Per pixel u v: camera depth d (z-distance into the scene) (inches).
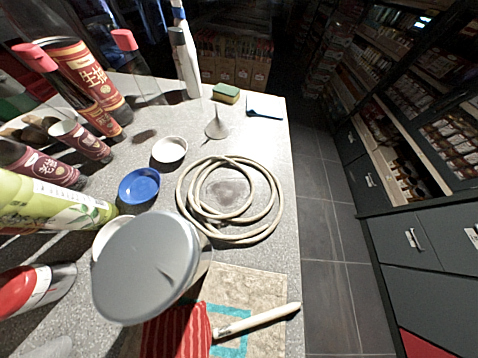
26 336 5.55
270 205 10.38
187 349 5.70
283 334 6.82
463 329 20.93
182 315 6.29
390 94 42.26
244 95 18.58
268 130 15.30
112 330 6.16
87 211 6.74
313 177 55.45
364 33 54.78
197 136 13.56
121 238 3.75
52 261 7.15
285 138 14.98
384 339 31.34
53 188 5.44
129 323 2.77
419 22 32.17
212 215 9.16
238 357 6.18
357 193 49.20
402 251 32.32
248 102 16.77
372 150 46.49
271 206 10.42
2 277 4.92
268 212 10.47
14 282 4.91
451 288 23.28
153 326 5.84
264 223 10.01
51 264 6.26
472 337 19.87
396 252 33.59
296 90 93.60
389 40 43.32
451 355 21.57
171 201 9.97
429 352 24.14
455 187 25.29
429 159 30.05
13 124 10.78
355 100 58.07
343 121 60.91
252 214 10.25
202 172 11.54
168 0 85.25
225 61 48.65
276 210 10.63
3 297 4.63
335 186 54.57
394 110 39.54
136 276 3.26
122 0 58.21
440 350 22.86
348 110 59.87
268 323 7.00
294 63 123.37
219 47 44.87
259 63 49.08
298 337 6.93
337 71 72.87
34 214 4.73
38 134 10.15
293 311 7.09
